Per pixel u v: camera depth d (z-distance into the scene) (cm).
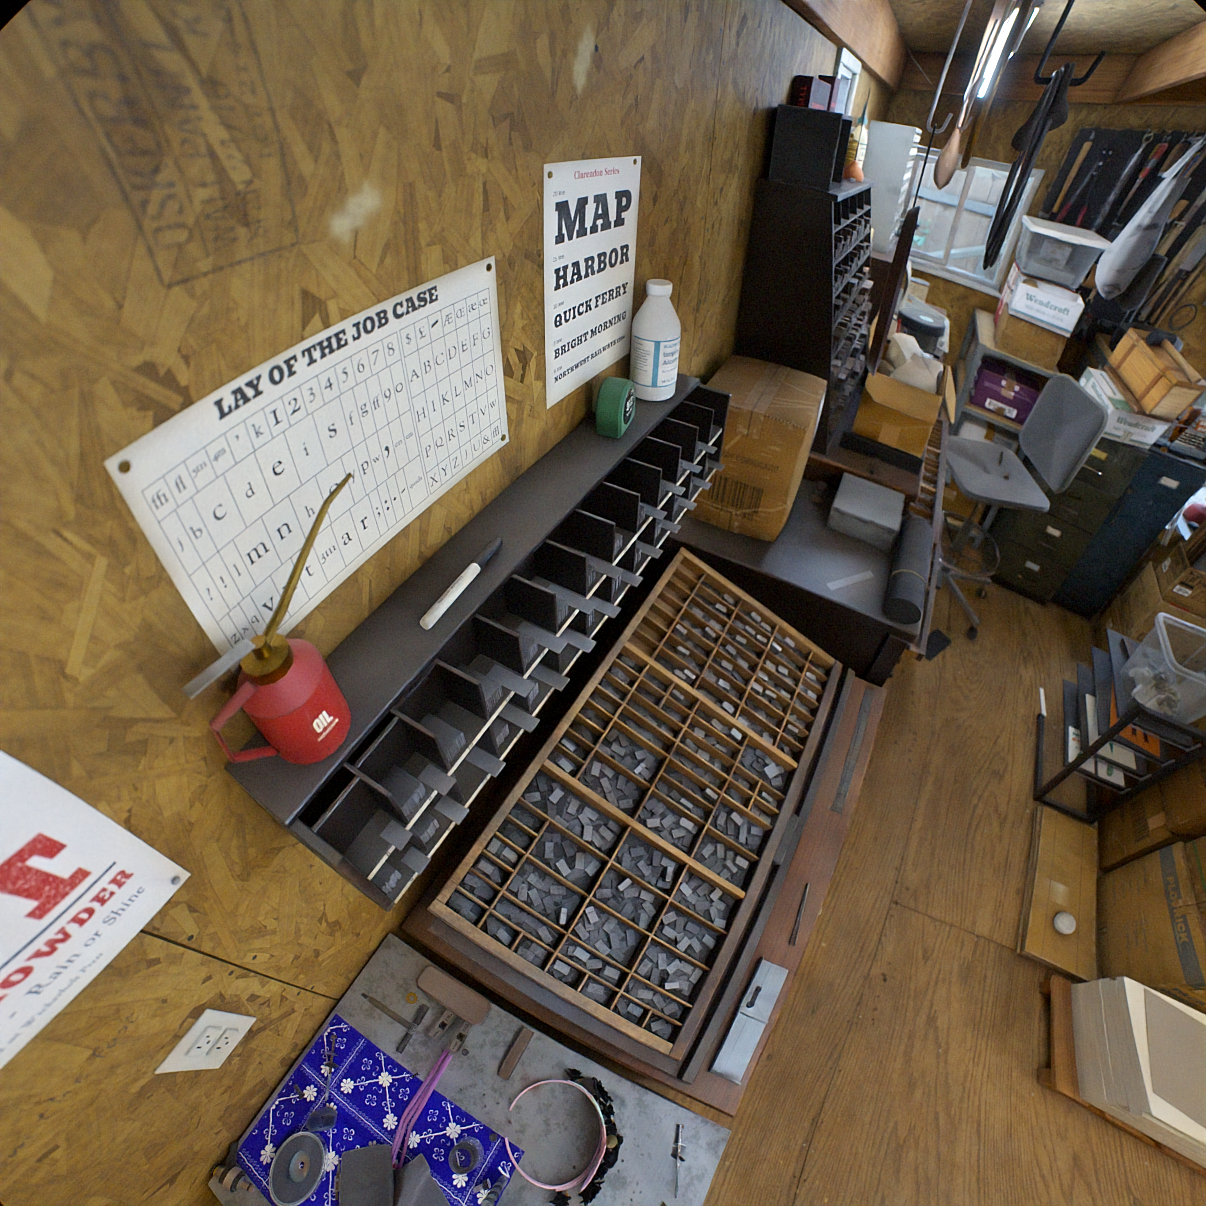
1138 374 183.2
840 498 128.2
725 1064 73.0
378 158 34.4
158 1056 44.4
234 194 27.0
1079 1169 116.8
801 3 81.0
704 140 77.3
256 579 41.6
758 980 82.0
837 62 121.1
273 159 28.0
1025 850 178.0
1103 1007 125.0
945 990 147.7
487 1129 64.2
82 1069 37.6
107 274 23.3
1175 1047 112.0
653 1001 75.1
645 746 96.1
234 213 27.6
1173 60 143.1
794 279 115.4
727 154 87.0
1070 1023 132.2
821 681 116.8
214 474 34.6
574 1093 68.5
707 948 81.8
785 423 105.3
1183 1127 102.8
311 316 36.6
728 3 65.1
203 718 40.5
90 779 31.8
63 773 29.9
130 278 24.3
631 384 76.3
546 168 50.8
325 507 40.1
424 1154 61.4
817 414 114.6
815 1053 138.2
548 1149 63.0
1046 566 249.5
